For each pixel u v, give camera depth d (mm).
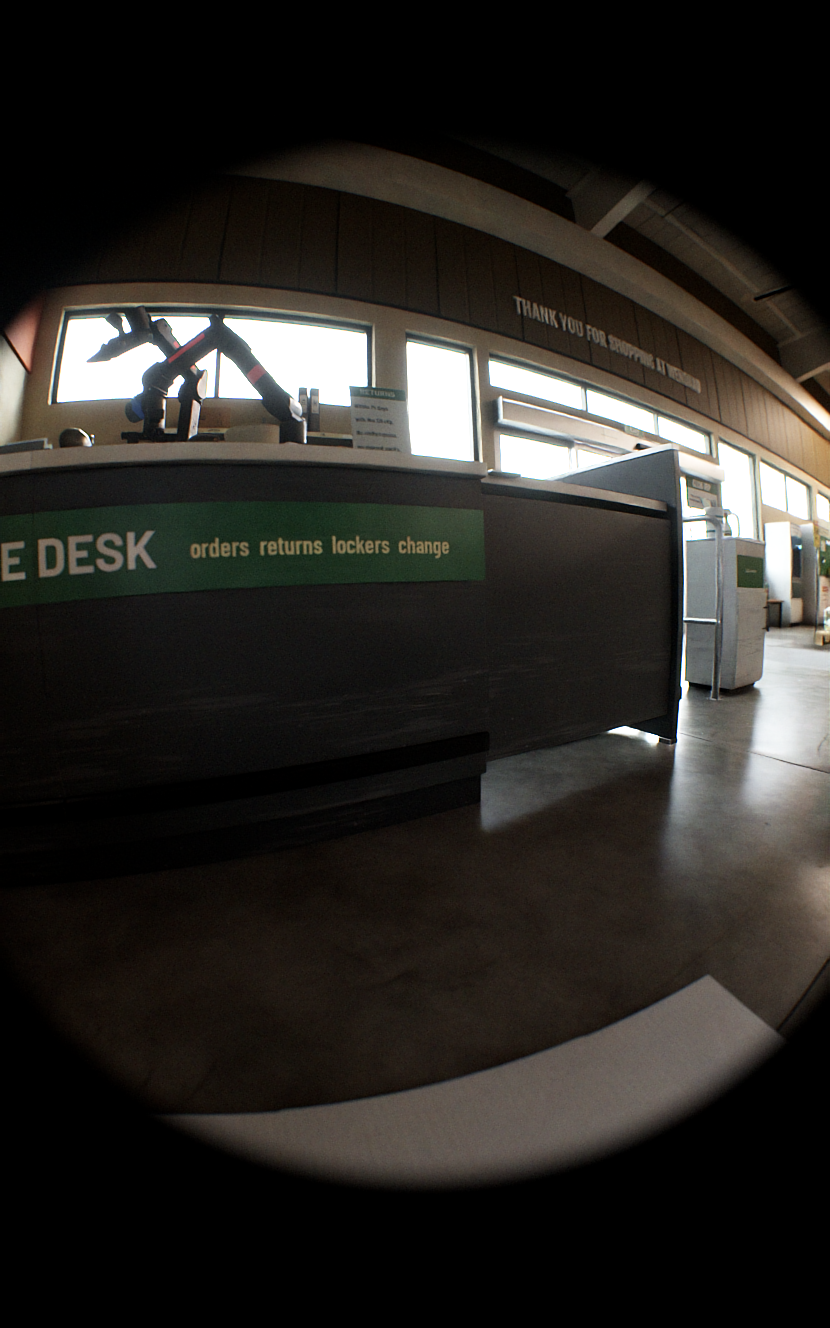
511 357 4148
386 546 1050
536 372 4378
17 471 666
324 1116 396
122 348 995
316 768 1017
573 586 1354
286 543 949
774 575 6662
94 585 786
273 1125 375
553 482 1300
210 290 2838
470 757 1227
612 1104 384
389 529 1049
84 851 843
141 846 902
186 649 887
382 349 3537
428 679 1143
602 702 1469
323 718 1035
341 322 3411
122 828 855
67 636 775
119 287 2513
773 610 6756
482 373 3987
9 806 722
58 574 750
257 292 3003
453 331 3801
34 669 748
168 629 866
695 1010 498
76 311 2451
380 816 1161
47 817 761
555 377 4474
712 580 2403
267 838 1034
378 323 3485
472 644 1188
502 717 1288
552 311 4230
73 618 777
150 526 822
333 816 1103
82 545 765
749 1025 441
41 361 2370
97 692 813
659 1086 393
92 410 2633
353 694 1061
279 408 934
